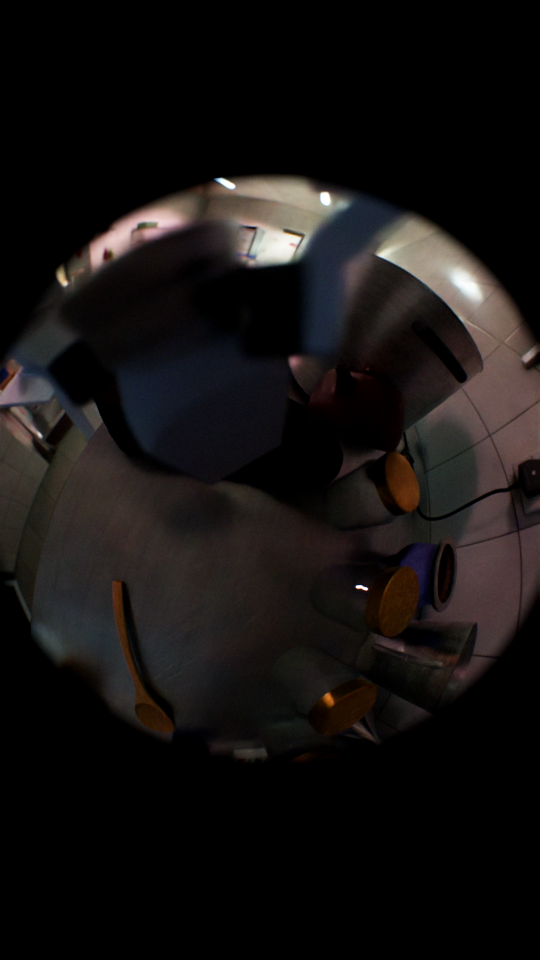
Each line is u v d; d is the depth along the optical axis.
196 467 0.062
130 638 0.083
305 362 0.231
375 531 0.224
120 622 0.081
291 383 0.286
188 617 0.119
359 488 0.243
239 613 0.137
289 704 0.086
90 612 0.075
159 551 0.137
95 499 0.127
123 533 0.129
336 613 0.161
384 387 0.109
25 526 0.325
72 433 0.717
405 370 0.147
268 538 0.177
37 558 0.319
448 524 0.234
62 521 0.097
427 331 0.083
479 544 0.146
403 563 0.154
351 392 0.115
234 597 0.143
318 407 0.137
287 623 0.144
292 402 0.180
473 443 0.214
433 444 0.339
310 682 0.109
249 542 0.170
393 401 0.110
